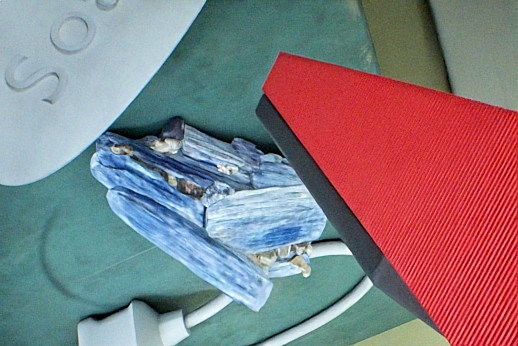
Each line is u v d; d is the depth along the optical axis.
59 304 0.342
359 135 0.070
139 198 0.276
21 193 0.284
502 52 0.470
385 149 0.066
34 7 0.193
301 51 0.271
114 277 0.338
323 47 0.272
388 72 0.499
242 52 0.264
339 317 0.414
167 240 0.285
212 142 0.287
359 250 0.066
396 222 0.062
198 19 0.249
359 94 0.072
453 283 0.055
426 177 0.061
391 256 0.061
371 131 0.069
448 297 0.055
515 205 0.052
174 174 0.280
